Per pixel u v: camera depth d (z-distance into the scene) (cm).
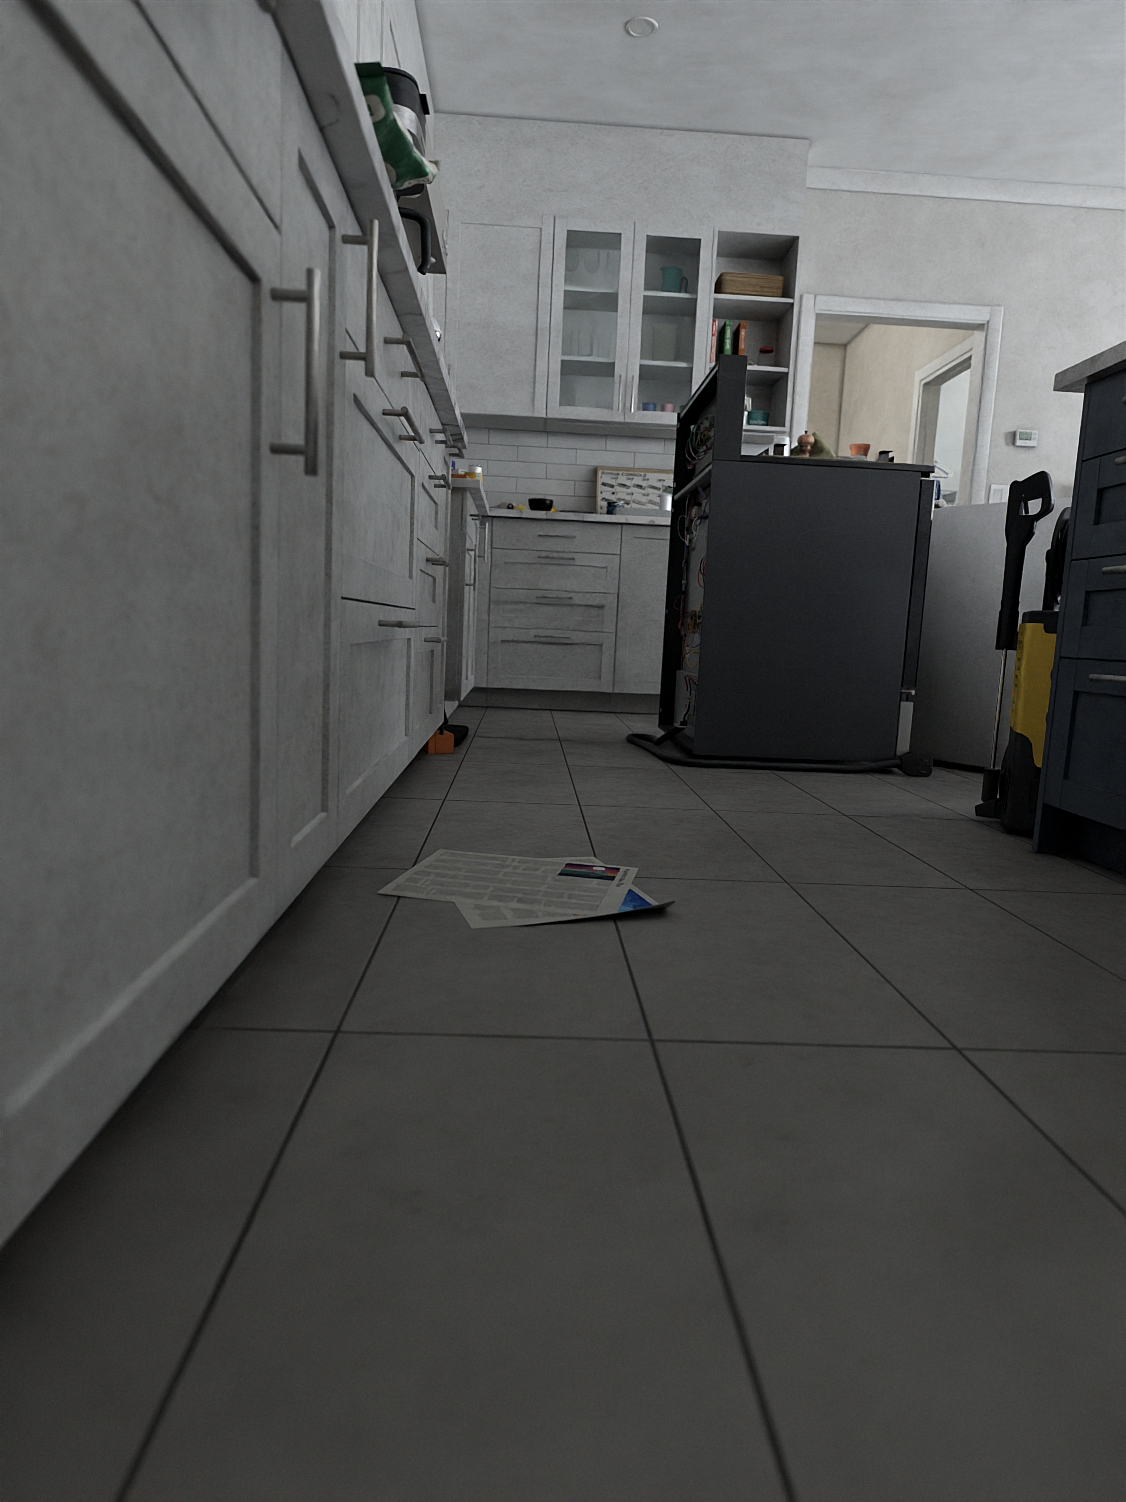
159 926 63.5
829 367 753.0
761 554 277.2
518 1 356.8
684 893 144.4
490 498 491.4
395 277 136.9
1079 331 492.3
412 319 155.6
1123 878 167.5
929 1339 54.1
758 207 448.7
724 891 146.6
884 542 278.1
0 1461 43.6
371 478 140.6
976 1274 59.8
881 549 278.4
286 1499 42.4
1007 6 346.8
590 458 490.7
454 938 118.9
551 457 489.9
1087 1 342.1
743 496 274.7
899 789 257.5
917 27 361.0
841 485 275.4
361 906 130.2
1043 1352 53.5
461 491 345.2
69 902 50.5
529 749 304.8
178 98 58.7
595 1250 60.4
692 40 375.3
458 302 447.8
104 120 50.8
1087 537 171.6
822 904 142.0
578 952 115.9
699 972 111.0
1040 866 173.7
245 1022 91.6
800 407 490.3
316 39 81.3
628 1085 82.5
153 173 57.5
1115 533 163.5
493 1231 61.8
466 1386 49.2
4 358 42.2
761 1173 70.0
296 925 121.0
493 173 442.0
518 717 409.4
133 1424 45.9
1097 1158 74.3
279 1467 44.0
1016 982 112.6
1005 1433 47.8
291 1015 93.7
